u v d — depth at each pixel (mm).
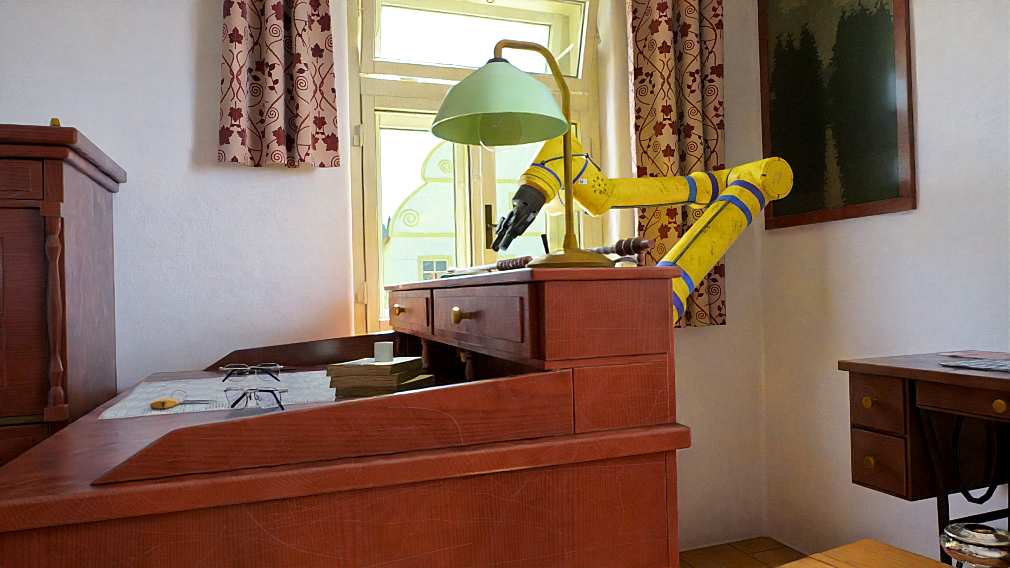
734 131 2461
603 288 850
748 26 2490
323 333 1945
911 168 1866
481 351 1078
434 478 753
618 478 855
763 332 2472
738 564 2229
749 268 2475
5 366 1304
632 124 2195
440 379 1419
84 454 796
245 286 1874
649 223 2241
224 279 1855
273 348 1763
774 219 2378
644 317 870
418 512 765
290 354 1778
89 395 1492
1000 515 1500
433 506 771
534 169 1593
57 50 1725
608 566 848
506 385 811
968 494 1468
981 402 1279
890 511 1972
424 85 2170
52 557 641
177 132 1820
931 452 1436
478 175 2184
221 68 1773
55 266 1318
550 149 1610
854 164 2054
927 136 1834
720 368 2423
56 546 642
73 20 1738
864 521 2061
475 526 788
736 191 1844
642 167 2249
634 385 872
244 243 1874
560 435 836
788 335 2353
